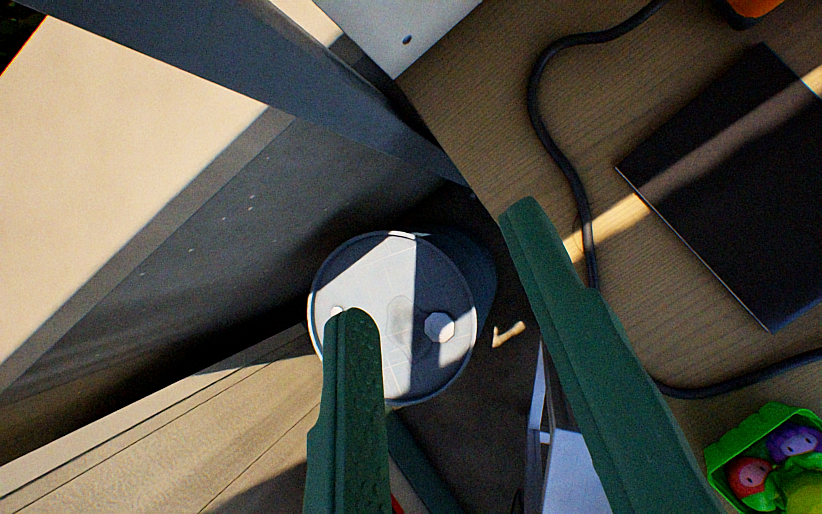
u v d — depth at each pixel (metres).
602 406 0.069
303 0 0.382
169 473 0.770
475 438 1.436
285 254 0.922
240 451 0.915
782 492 0.368
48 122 0.466
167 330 0.868
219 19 0.207
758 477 0.376
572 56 0.425
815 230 0.382
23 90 0.470
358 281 0.867
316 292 0.891
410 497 1.297
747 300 0.401
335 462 0.099
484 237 1.362
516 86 0.440
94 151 0.455
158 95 0.429
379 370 0.127
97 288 0.510
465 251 0.980
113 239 0.461
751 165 0.389
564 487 0.623
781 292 0.393
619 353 0.072
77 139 0.459
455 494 1.473
